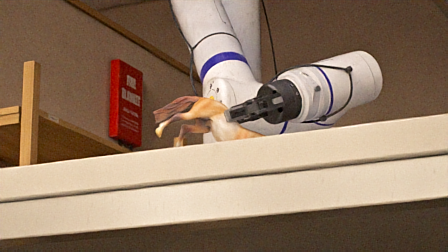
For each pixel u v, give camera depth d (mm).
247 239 1431
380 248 1493
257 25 2705
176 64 4917
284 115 2174
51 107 4065
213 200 1129
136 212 1161
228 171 1118
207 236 1413
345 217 1307
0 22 3850
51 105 4066
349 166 1078
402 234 1404
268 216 1108
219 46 2378
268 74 7662
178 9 2520
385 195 1057
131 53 4612
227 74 2316
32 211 1213
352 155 1069
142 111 4637
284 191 1100
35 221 1209
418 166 1050
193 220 1133
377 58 7364
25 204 1219
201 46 2400
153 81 4747
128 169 1165
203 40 2405
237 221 1130
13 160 3768
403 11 7364
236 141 1122
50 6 4131
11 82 3868
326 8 7597
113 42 4497
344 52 7470
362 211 1087
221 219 1122
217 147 1129
